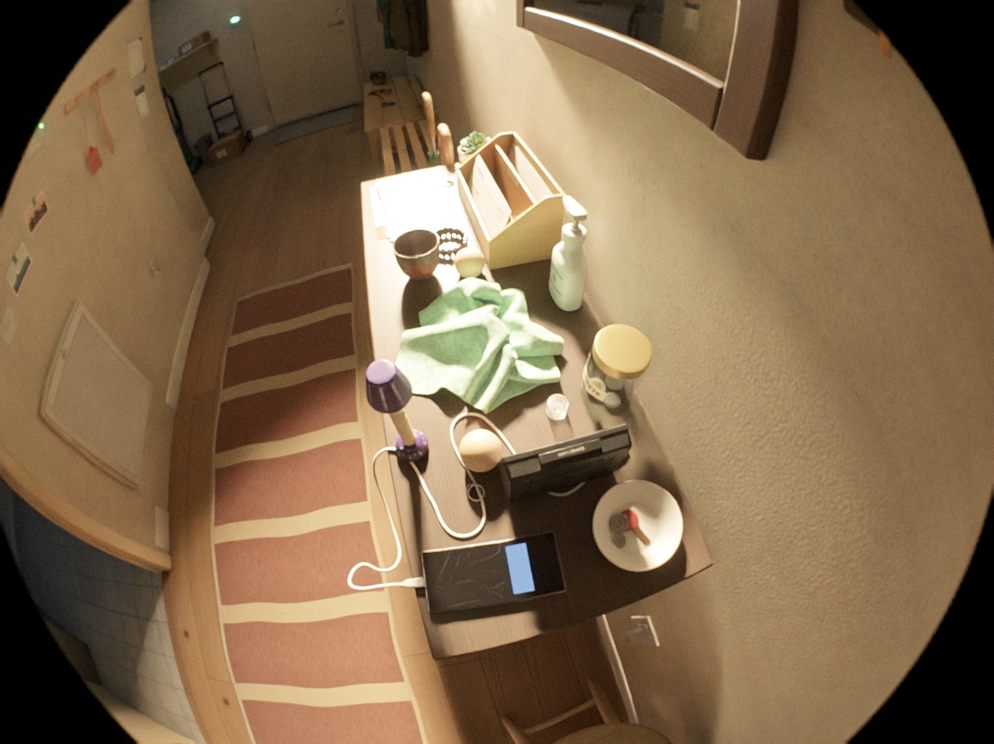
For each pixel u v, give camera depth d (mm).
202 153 2821
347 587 1081
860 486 198
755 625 329
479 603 388
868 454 191
